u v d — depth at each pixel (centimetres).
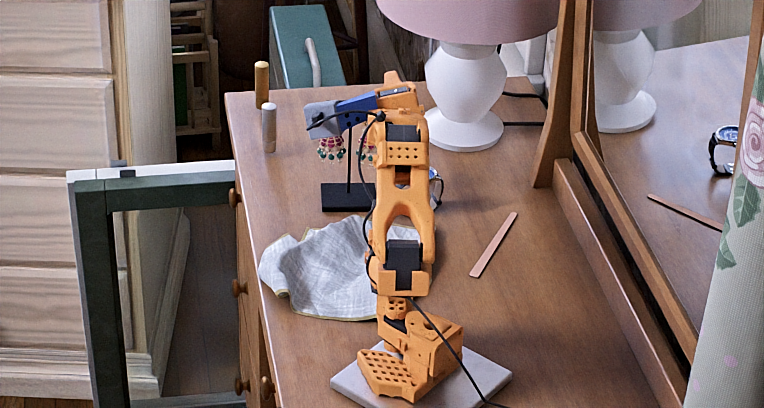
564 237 176.5
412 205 140.1
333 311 162.2
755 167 76.5
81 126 225.3
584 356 157.6
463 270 170.0
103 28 215.7
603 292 167.5
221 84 354.4
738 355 82.6
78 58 218.4
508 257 172.6
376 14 349.0
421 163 141.9
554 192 184.3
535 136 196.3
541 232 177.2
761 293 79.8
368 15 353.5
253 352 199.9
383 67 338.0
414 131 144.5
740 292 80.6
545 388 152.9
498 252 173.3
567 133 181.5
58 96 222.2
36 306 245.8
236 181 207.4
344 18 385.0
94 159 228.8
